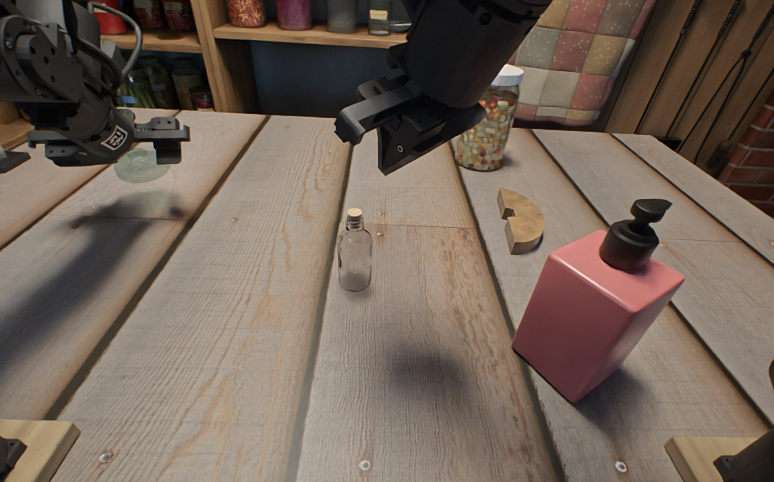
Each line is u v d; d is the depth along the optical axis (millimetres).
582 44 1137
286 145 756
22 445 269
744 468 265
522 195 600
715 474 284
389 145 289
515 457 303
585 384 322
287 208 573
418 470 291
